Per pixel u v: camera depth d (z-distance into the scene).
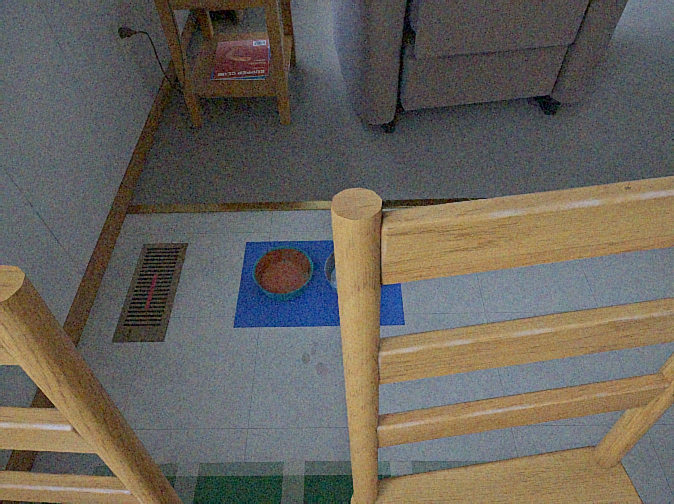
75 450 0.382
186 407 1.160
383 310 1.313
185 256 1.453
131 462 0.383
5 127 1.034
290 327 1.290
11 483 0.443
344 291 0.315
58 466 1.084
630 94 1.889
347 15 1.586
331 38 2.230
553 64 1.628
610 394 0.480
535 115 1.823
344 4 1.608
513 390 1.163
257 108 1.903
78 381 0.303
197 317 1.318
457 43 1.477
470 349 0.386
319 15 2.375
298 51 2.166
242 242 1.481
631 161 1.648
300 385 1.187
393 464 1.060
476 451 1.078
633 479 1.033
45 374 0.283
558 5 1.428
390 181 1.620
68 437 0.356
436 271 0.319
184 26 2.204
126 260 1.450
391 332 1.272
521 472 0.627
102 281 1.404
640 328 0.400
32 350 0.268
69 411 0.314
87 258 1.351
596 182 1.589
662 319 0.392
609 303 1.308
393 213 0.285
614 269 1.378
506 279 1.367
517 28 1.466
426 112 1.855
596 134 1.743
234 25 2.336
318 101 1.921
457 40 1.469
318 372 1.207
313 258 1.432
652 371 1.183
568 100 1.738
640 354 1.212
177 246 1.474
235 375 1.208
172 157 1.731
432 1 1.367
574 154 1.679
